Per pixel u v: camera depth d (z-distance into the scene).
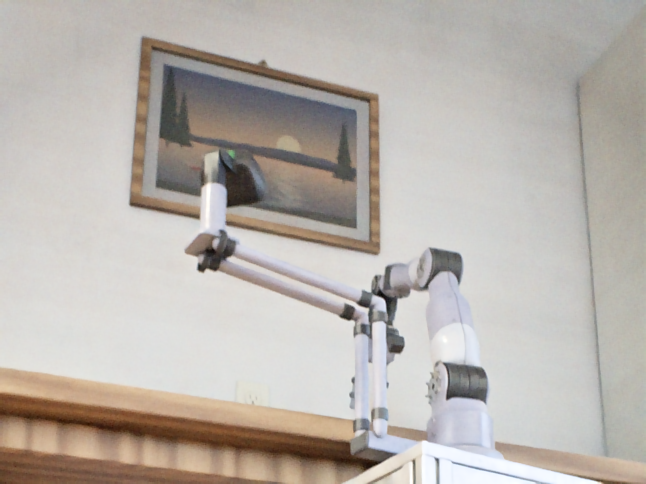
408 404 2.483
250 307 2.426
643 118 2.633
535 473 1.372
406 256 2.603
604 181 2.759
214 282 2.415
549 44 2.965
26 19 2.460
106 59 2.497
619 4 3.101
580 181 2.853
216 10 2.638
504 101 2.851
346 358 2.466
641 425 2.492
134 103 2.486
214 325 2.384
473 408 1.619
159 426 1.631
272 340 2.419
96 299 2.312
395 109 2.726
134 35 2.541
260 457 1.701
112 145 2.435
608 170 2.748
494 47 2.896
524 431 2.563
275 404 2.374
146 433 1.652
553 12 3.006
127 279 2.349
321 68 2.689
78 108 2.435
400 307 2.555
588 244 2.798
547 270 2.729
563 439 2.593
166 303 2.362
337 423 1.682
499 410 2.558
